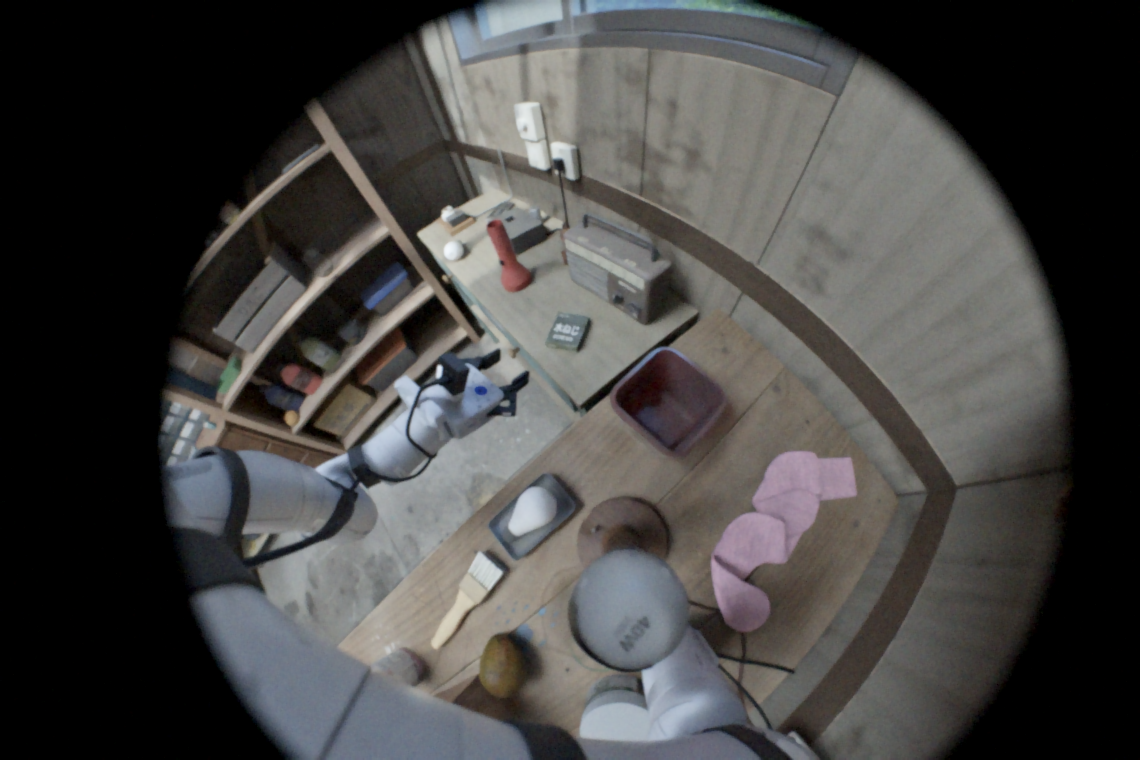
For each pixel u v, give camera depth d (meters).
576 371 0.538
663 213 0.440
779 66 0.125
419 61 0.342
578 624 0.100
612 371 0.537
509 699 0.317
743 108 0.194
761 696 0.313
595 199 0.531
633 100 0.266
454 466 1.271
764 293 0.416
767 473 0.416
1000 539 0.161
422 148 0.682
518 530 0.360
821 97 0.128
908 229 0.169
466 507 1.214
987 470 0.218
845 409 0.433
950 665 0.131
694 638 0.289
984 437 0.208
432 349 1.347
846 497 0.403
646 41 0.166
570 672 0.335
